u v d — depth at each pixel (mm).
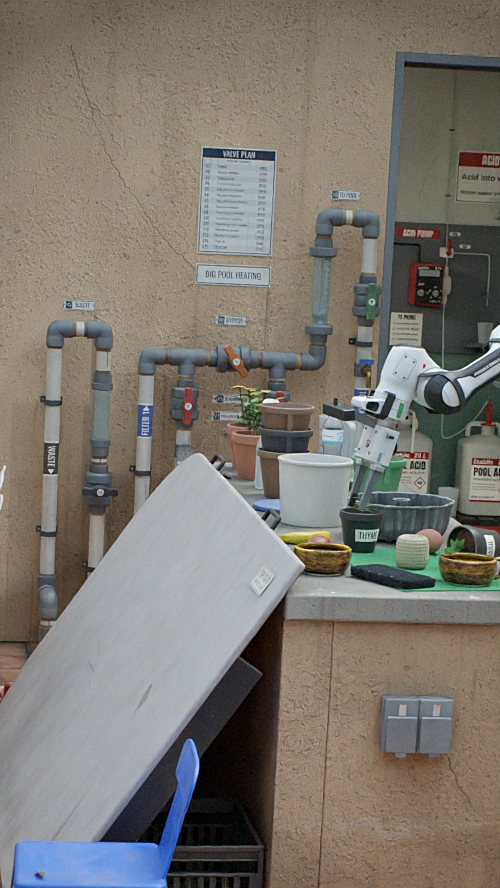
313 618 5101
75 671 6381
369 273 8179
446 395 5522
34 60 7998
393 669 5169
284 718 5153
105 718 5719
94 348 8208
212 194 8166
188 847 5228
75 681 6299
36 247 8115
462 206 11153
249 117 8139
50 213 8100
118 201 8126
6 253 8103
